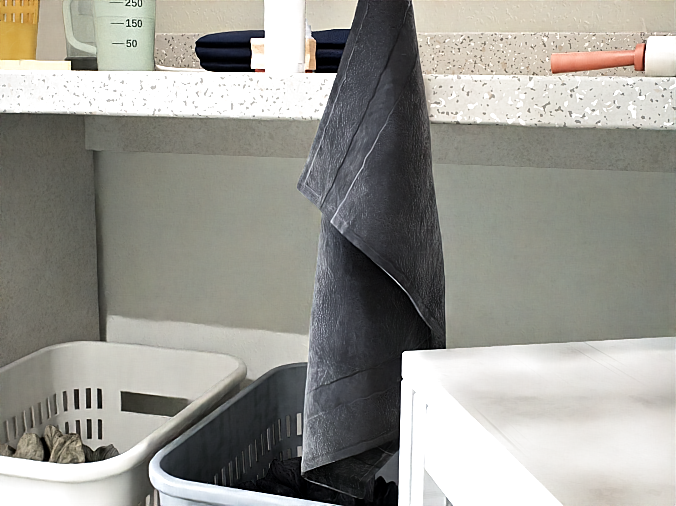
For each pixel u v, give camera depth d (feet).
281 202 4.760
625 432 1.342
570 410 1.429
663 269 4.251
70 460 3.726
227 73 2.557
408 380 1.695
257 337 4.930
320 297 2.442
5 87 2.772
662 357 1.708
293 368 4.333
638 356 1.713
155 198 4.973
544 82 2.304
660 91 2.227
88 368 4.677
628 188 4.237
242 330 4.950
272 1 2.649
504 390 1.517
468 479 1.424
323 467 2.658
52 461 3.677
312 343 2.479
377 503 3.689
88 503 3.234
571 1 4.175
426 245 2.349
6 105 2.782
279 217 4.777
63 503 3.225
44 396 4.519
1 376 4.202
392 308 2.405
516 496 1.230
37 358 4.464
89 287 4.989
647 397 1.491
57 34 4.679
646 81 2.233
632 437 1.323
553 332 4.451
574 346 1.772
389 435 2.389
